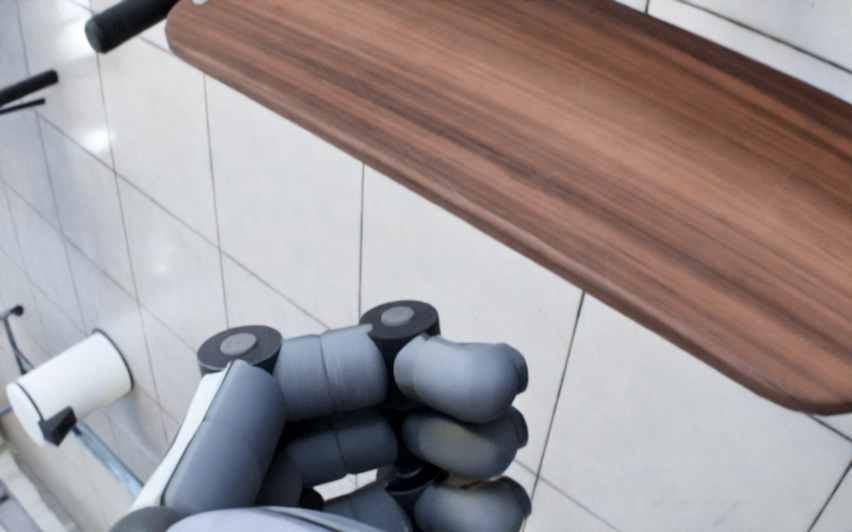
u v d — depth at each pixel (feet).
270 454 0.363
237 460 0.332
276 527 0.251
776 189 1.079
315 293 6.695
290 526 0.251
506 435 0.405
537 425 5.593
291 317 7.124
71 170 9.045
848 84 3.235
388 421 0.432
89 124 8.198
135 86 7.201
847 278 0.972
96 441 11.918
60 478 17.281
